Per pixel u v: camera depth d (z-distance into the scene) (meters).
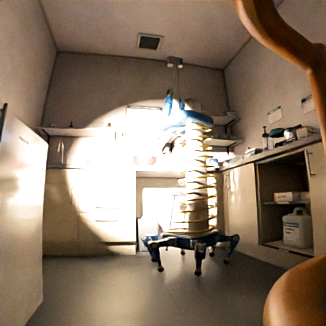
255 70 2.370
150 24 2.214
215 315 0.760
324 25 1.428
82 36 2.330
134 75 2.763
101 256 1.712
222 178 2.135
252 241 1.543
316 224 1.008
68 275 1.200
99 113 2.530
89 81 2.584
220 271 1.316
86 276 1.206
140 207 2.417
